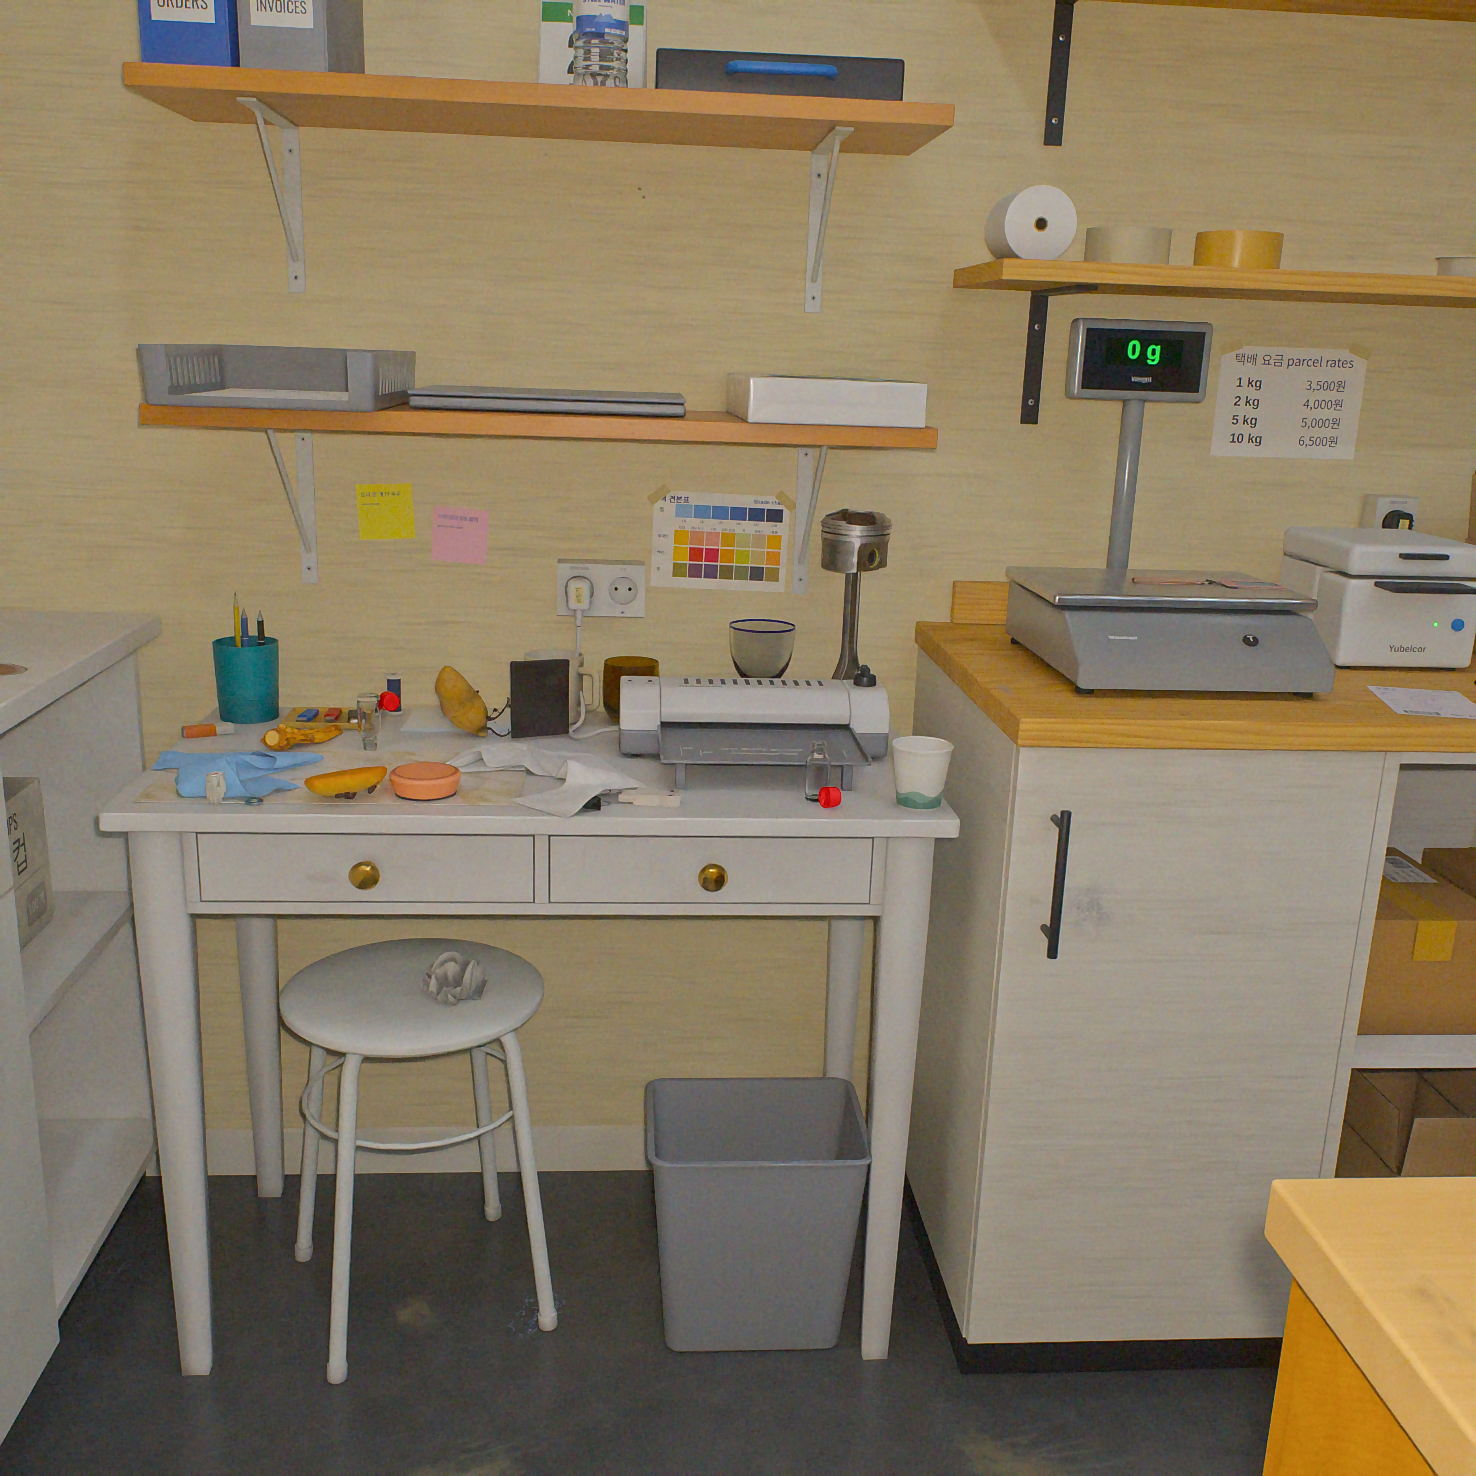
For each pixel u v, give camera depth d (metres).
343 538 2.014
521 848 1.672
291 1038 2.205
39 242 1.885
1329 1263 0.595
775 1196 1.813
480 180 1.906
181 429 1.960
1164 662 1.653
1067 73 1.918
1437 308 2.047
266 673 1.961
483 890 1.682
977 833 1.753
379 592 2.038
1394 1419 0.560
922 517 2.069
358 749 1.863
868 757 1.737
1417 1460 0.544
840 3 1.884
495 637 2.067
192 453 1.969
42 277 1.896
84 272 1.899
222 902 1.663
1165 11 1.917
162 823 1.592
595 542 2.043
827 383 1.708
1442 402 2.083
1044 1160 1.718
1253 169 1.978
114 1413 1.748
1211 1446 1.758
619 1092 2.271
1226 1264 1.776
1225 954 1.665
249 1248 2.071
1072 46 1.919
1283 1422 0.657
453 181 1.904
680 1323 1.868
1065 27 1.903
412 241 1.920
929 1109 2.000
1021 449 2.054
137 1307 1.938
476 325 1.954
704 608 2.079
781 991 2.247
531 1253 2.082
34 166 1.861
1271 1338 1.887
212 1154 2.238
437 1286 2.003
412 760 1.818
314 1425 1.740
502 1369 1.846
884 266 1.974
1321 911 1.660
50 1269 1.695
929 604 2.103
